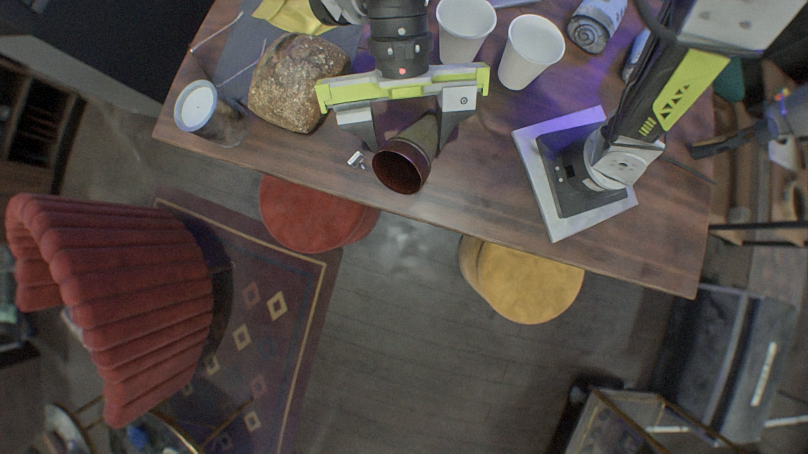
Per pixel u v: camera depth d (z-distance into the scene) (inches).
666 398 37.33
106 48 21.70
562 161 16.05
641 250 16.55
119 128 48.56
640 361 43.47
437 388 43.68
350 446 42.59
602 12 15.06
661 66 5.29
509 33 13.51
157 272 27.30
